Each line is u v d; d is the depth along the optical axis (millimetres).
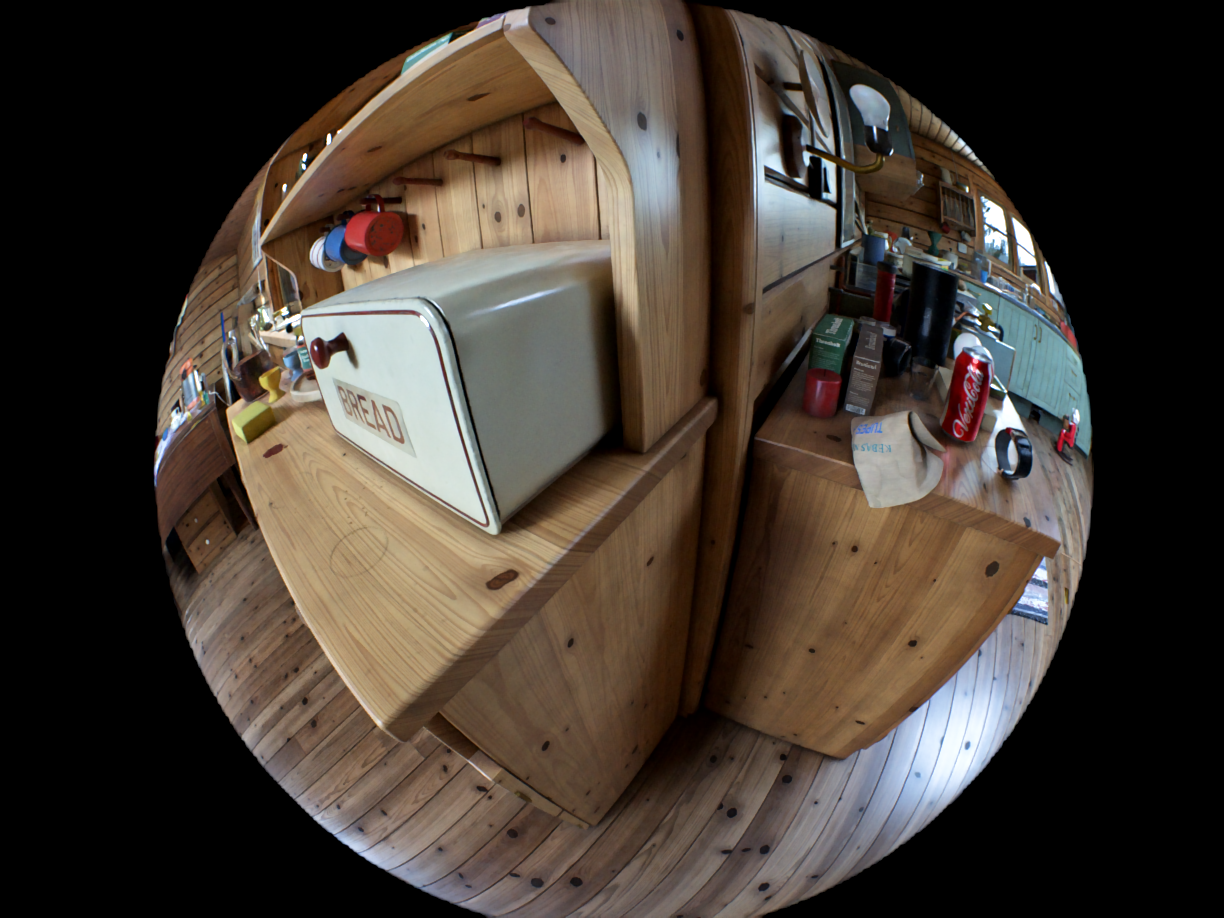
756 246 324
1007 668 743
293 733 732
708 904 444
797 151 369
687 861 577
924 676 481
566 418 279
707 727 878
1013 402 2097
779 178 400
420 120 251
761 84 274
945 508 352
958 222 1896
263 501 303
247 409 452
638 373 291
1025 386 1921
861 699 590
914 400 524
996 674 751
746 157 268
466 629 203
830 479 426
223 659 844
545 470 276
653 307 278
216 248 1462
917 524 394
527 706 285
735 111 245
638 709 568
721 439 443
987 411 444
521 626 231
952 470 380
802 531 498
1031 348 1743
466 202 434
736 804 693
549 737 335
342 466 345
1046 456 1635
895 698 540
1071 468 1480
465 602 218
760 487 502
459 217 454
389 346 217
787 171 400
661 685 639
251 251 1510
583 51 134
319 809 507
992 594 356
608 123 177
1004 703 634
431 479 275
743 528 552
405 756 784
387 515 283
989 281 2090
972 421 394
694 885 511
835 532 469
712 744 838
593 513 277
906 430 338
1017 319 1742
